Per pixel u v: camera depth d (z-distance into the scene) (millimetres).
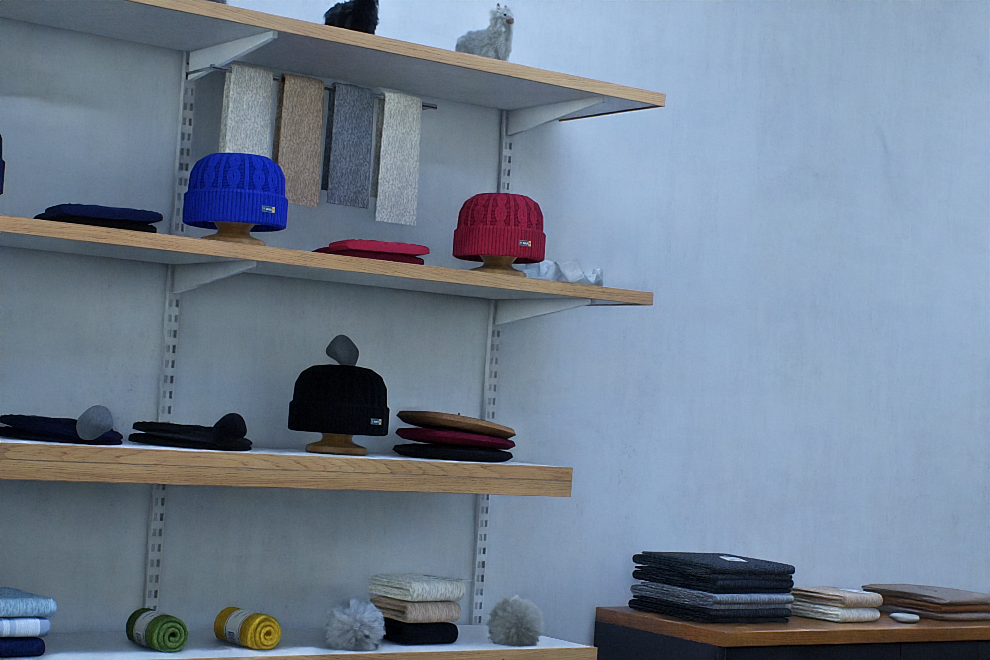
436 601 3967
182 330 3928
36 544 3740
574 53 4547
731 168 4853
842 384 5095
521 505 4452
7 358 3704
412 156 4093
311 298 4112
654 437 4698
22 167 3723
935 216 5316
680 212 4749
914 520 5264
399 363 4248
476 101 4309
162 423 3774
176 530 3920
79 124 3793
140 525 3872
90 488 3807
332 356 3907
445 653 3838
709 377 4807
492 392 4384
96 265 3815
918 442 5274
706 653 4229
